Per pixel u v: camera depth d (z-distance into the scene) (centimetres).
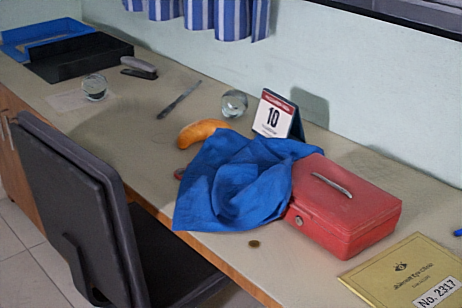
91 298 134.1
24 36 216.5
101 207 103.5
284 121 134.1
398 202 102.1
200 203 114.2
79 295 194.6
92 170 105.2
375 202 101.5
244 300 192.5
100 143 139.5
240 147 135.3
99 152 135.4
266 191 108.1
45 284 199.4
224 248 102.7
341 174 110.3
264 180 109.6
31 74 183.4
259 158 131.0
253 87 164.6
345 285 93.6
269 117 138.7
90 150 136.3
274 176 108.4
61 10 233.5
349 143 138.7
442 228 107.3
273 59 153.3
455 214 111.3
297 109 131.9
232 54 166.9
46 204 130.6
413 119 123.3
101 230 108.7
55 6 230.8
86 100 163.4
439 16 116.0
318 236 102.0
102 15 225.2
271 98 138.0
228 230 106.4
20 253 214.9
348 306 89.2
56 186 117.9
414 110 122.3
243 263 99.0
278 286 93.6
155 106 159.1
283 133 134.4
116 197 103.3
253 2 135.6
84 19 240.0
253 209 109.1
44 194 127.9
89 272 129.6
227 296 194.3
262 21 141.0
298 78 148.2
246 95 165.7
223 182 120.4
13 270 206.0
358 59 129.8
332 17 131.5
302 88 148.3
